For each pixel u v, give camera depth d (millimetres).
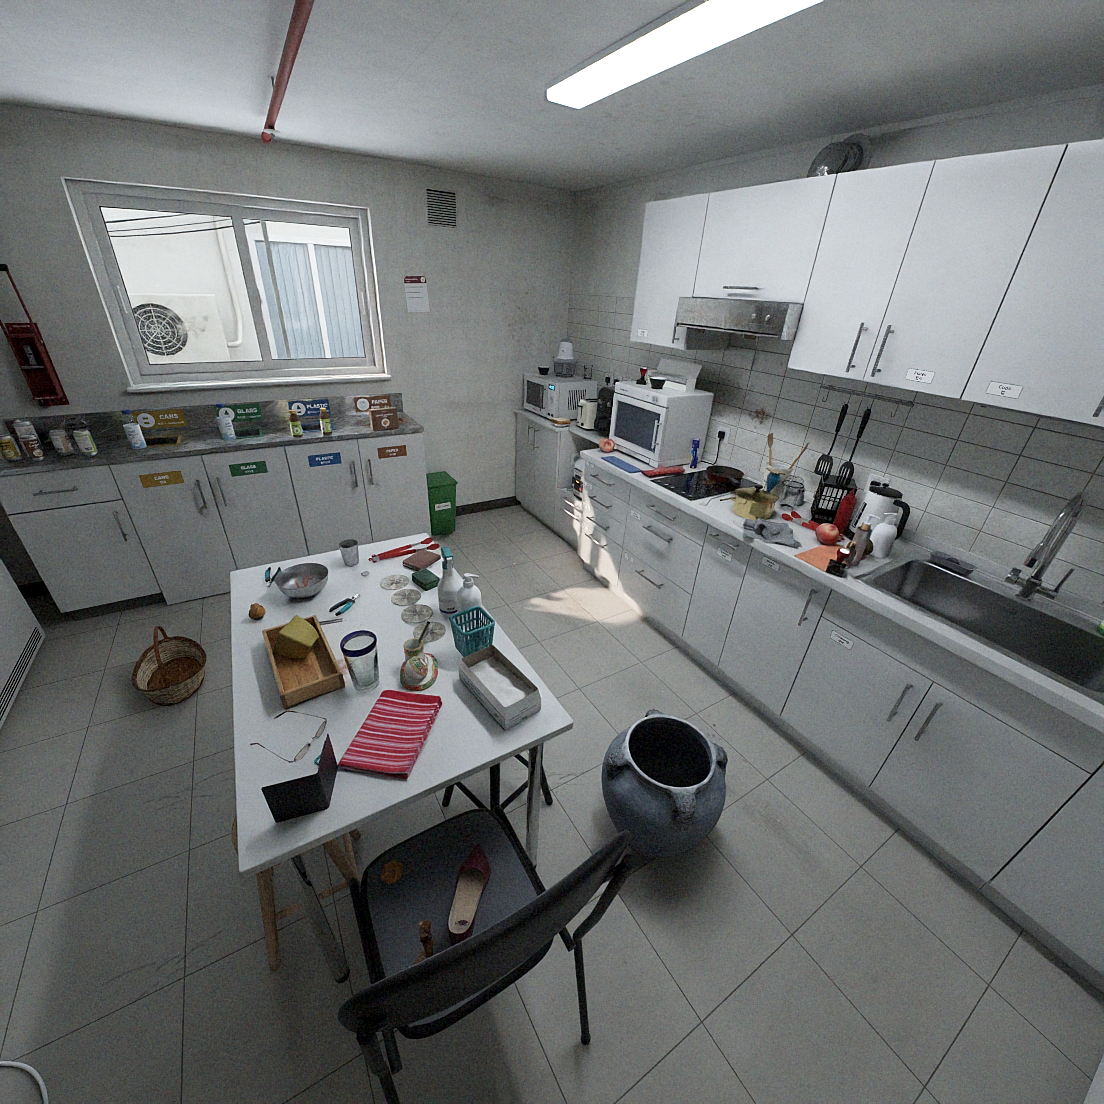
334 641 1428
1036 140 1413
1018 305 1312
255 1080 1104
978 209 1336
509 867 1160
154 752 1875
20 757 1811
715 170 2367
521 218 3204
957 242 1394
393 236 2871
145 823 1627
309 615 1531
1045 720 1269
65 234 2169
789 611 1905
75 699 2080
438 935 1025
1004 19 1045
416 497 3213
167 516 2507
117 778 1766
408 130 2159
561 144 2257
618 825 1549
